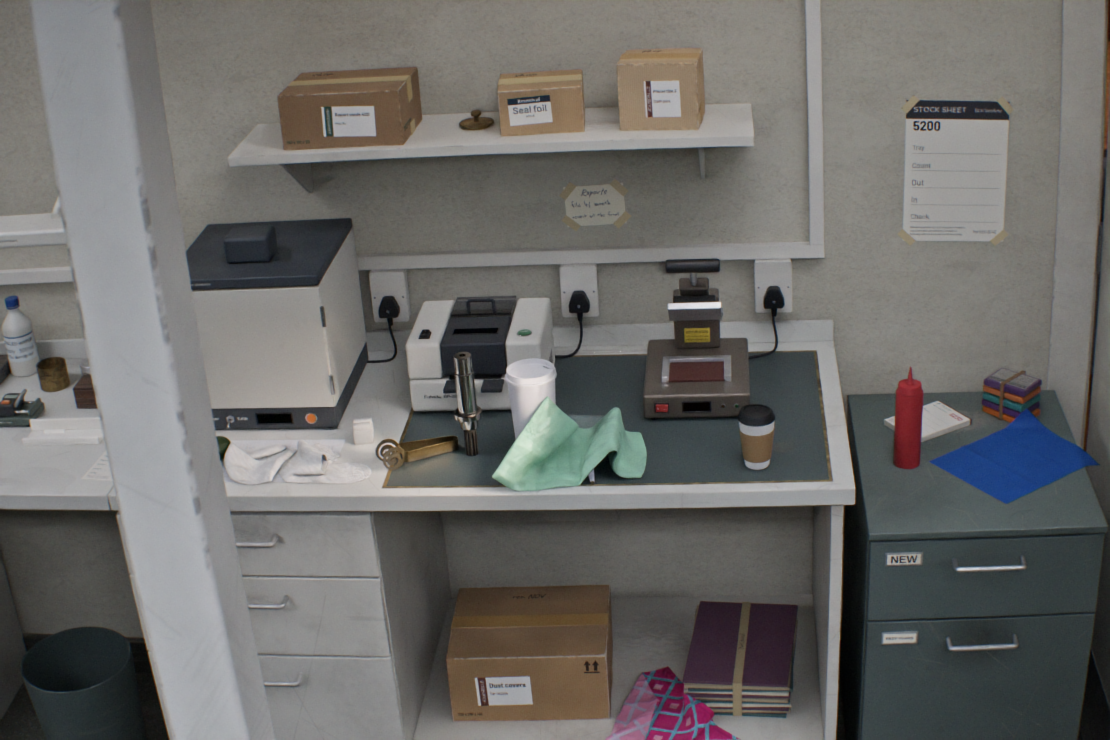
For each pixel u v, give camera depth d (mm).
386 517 3021
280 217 3332
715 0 3060
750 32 3080
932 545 2864
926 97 3100
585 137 2990
